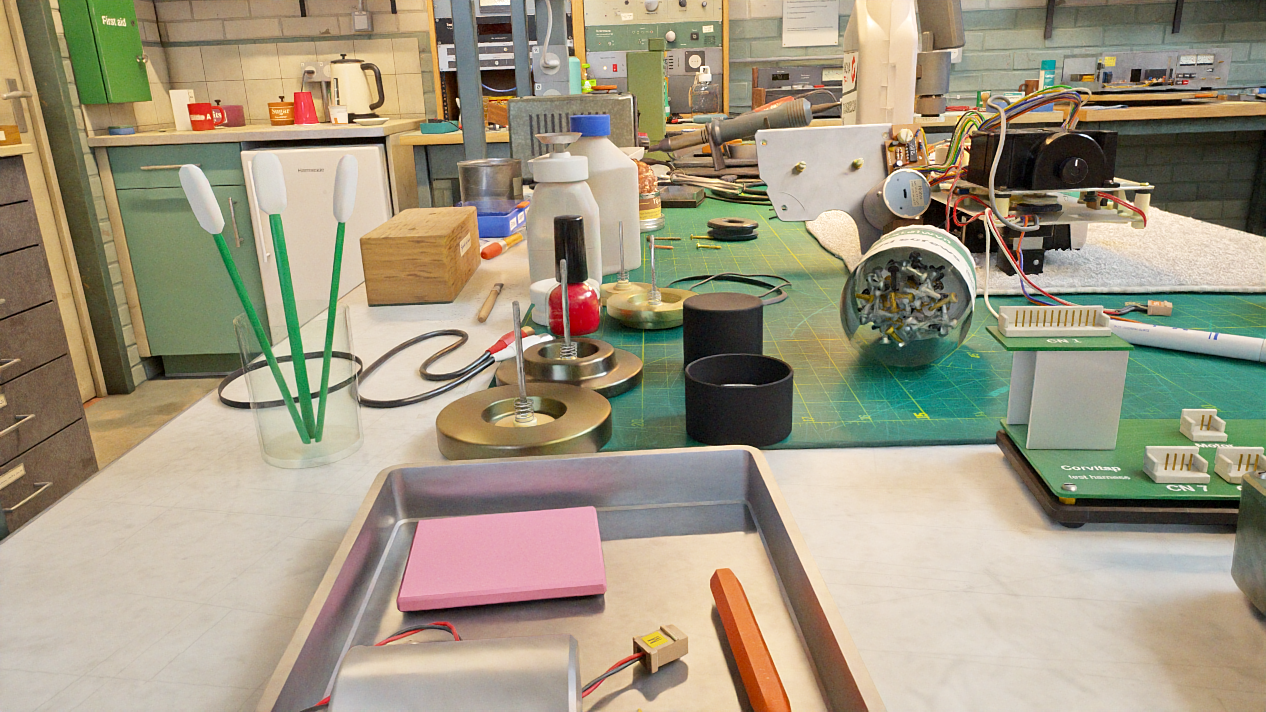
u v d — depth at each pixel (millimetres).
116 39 2942
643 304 563
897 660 235
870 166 717
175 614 269
